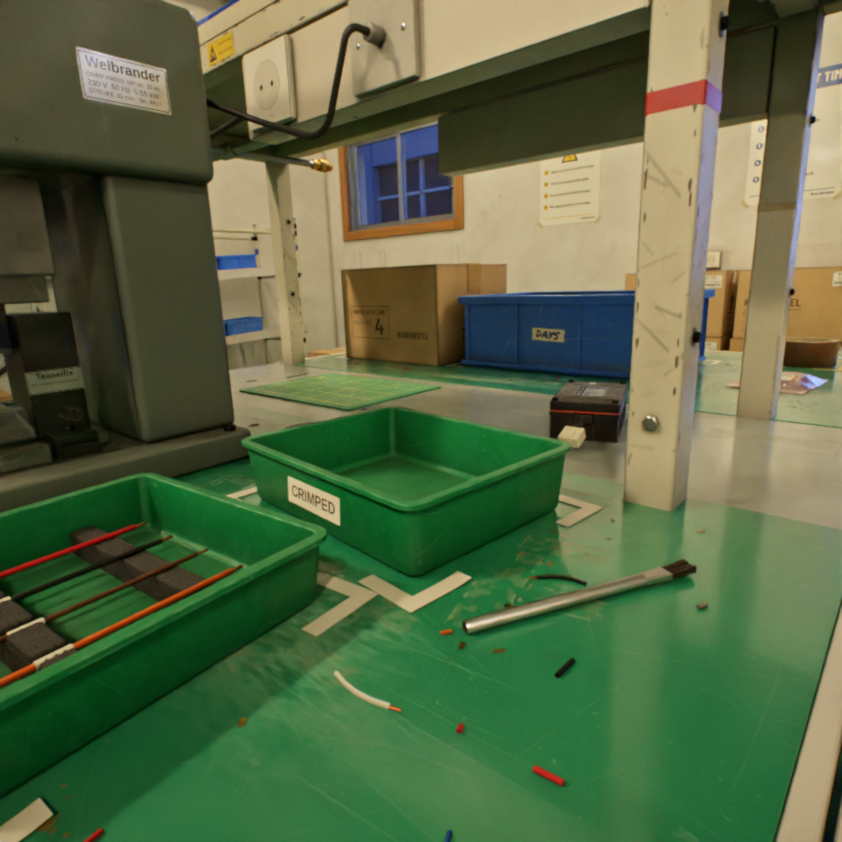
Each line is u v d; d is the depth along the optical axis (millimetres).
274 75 635
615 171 3445
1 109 435
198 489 402
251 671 278
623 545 395
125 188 521
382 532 366
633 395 449
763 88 653
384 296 1321
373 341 1379
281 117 642
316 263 5161
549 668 273
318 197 5079
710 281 2845
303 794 210
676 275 410
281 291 1331
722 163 3070
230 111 586
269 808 205
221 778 218
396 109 1007
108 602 337
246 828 197
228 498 383
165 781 217
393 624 312
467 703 252
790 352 1096
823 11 619
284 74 624
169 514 424
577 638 295
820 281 2543
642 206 416
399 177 4598
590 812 199
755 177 2983
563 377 1064
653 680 263
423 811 202
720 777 211
